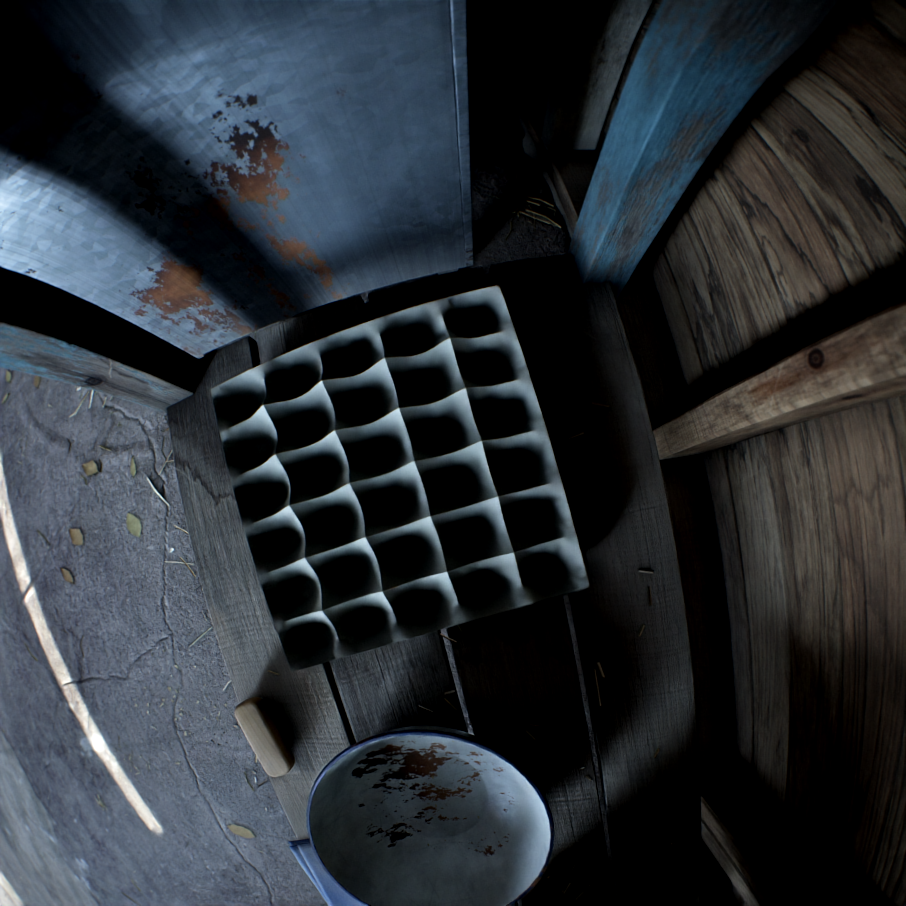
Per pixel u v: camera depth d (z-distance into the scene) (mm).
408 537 404
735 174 263
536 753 489
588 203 294
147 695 692
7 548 626
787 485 419
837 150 118
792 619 469
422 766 483
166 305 373
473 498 388
